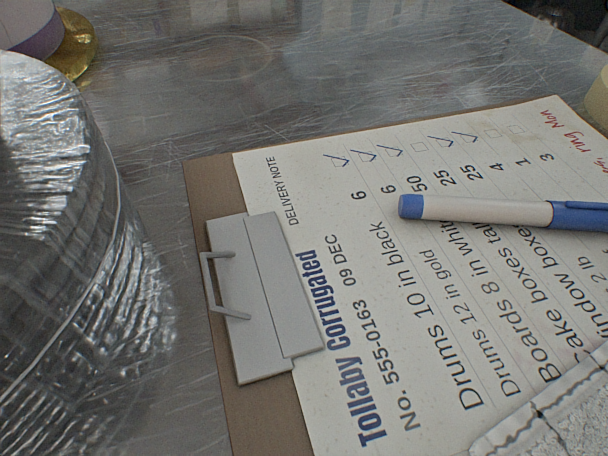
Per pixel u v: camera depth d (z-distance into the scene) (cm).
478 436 15.4
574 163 26.4
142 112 31.0
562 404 15.8
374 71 35.4
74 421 16.1
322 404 16.2
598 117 30.1
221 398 16.7
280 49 38.2
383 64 36.3
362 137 28.2
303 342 17.6
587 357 17.1
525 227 22.6
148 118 30.4
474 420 15.8
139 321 19.1
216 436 15.8
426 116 30.2
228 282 19.8
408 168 26.0
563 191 24.6
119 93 32.9
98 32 40.8
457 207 21.7
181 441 15.6
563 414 15.5
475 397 16.4
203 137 28.8
